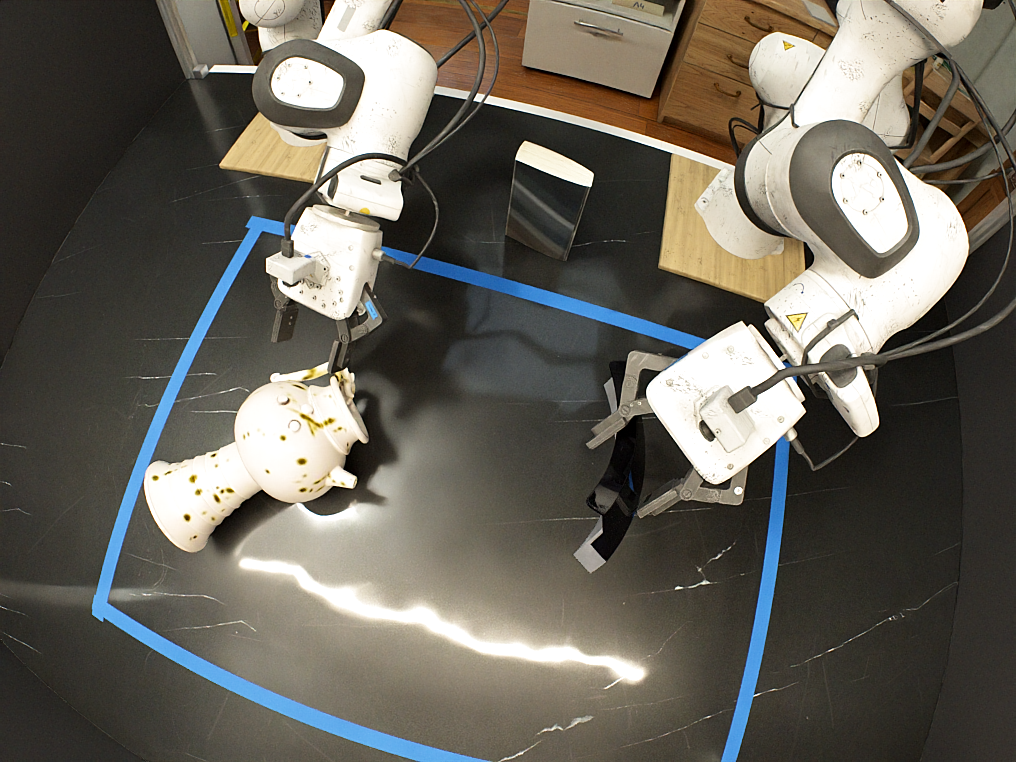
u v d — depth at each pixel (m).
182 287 0.728
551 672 0.584
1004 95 1.301
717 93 1.734
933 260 0.282
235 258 0.755
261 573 0.591
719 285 0.811
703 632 0.616
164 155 0.831
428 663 0.575
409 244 0.791
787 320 0.336
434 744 0.535
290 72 0.385
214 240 0.765
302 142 0.832
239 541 0.602
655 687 0.585
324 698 0.542
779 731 0.564
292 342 0.712
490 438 0.690
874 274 0.293
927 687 0.585
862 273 0.297
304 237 0.490
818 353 0.315
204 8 1.153
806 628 0.624
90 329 0.683
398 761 0.521
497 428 0.696
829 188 0.272
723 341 0.366
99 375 0.658
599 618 0.615
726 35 1.484
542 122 0.925
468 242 0.802
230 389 0.677
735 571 0.650
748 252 0.823
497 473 0.674
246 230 0.777
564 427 0.705
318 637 0.571
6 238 0.575
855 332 0.313
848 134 0.264
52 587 0.523
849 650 0.613
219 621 0.559
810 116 0.360
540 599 0.618
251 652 0.550
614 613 0.619
